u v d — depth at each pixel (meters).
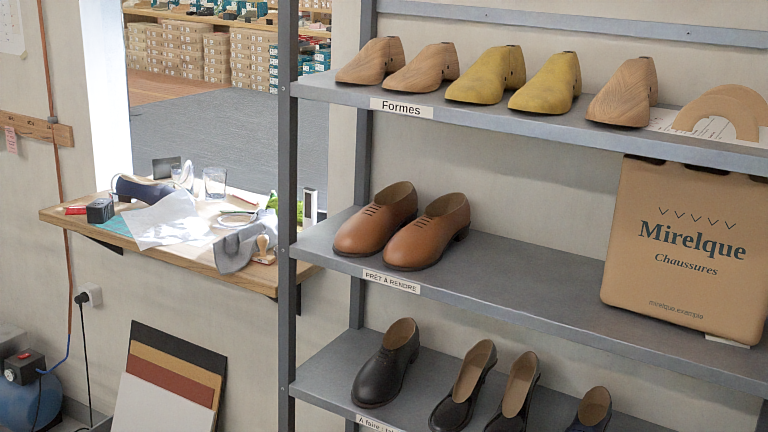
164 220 2.122
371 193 1.798
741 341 1.201
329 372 1.706
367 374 1.607
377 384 1.587
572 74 1.302
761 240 1.143
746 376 1.129
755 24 1.281
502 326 1.715
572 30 1.429
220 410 2.335
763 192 1.125
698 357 1.176
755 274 1.161
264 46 8.889
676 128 1.168
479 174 1.634
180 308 2.294
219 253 1.807
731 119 1.122
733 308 1.196
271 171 5.928
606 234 1.524
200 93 8.796
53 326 2.690
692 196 1.183
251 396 2.240
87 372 2.535
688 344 1.214
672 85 1.378
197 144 6.599
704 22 1.321
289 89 1.413
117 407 2.428
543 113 1.244
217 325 2.228
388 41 1.502
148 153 6.247
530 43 1.492
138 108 7.862
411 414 1.568
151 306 2.365
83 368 2.668
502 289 1.378
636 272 1.270
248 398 2.250
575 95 1.356
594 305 1.334
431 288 1.377
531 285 1.401
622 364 1.588
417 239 1.452
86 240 2.441
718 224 1.173
